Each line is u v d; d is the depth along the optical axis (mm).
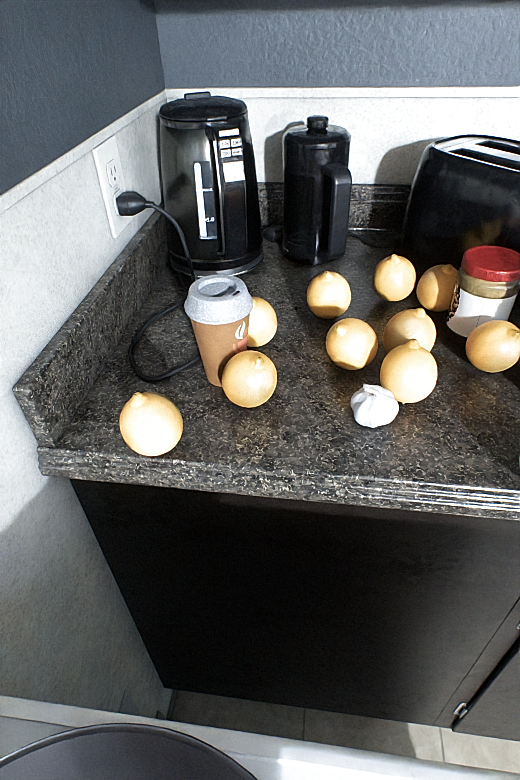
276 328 631
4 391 463
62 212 542
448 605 674
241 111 674
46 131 502
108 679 763
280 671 919
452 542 576
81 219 584
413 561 613
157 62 792
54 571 577
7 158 445
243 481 502
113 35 634
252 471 496
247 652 879
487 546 572
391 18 734
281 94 808
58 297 546
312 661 867
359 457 501
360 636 775
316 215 771
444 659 790
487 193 636
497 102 781
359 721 1100
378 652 806
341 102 809
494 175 625
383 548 603
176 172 699
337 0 728
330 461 498
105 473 518
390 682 883
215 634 845
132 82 702
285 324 694
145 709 959
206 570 700
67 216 553
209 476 504
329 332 586
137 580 749
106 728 275
